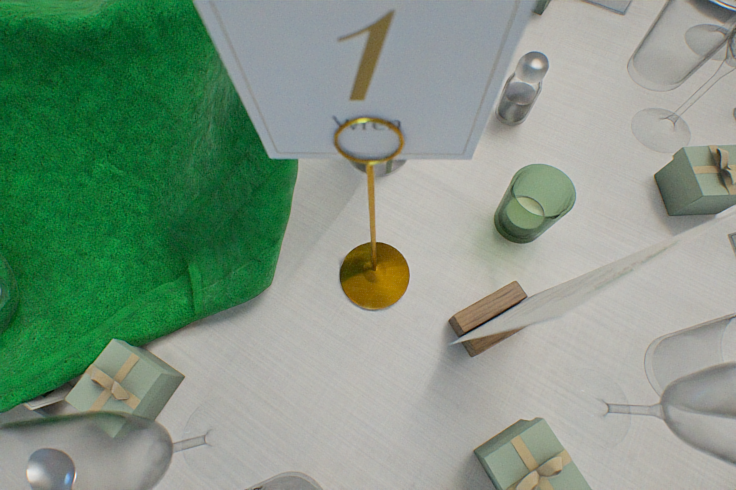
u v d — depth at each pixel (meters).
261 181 0.279
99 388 0.300
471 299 0.365
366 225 0.399
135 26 0.277
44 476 0.317
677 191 0.377
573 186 0.408
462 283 0.372
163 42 0.292
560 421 0.323
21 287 0.331
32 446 0.329
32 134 0.294
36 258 0.325
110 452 0.325
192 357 0.353
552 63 0.475
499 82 0.140
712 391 0.327
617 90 0.455
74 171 0.318
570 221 0.392
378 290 0.361
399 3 0.113
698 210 0.379
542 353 0.344
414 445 0.320
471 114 0.157
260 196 0.287
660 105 0.445
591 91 0.456
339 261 0.384
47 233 0.322
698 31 0.486
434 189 0.412
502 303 0.334
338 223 0.400
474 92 0.146
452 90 0.145
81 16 0.265
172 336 0.361
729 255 0.373
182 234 0.347
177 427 0.331
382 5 0.113
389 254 0.377
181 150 0.324
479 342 0.322
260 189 0.283
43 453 0.321
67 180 0.318
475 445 0.318
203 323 0.365
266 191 0.283
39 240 0.321
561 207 0.399
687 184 0.363
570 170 0.415
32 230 0.316
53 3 0.279
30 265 0.325
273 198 0.288
